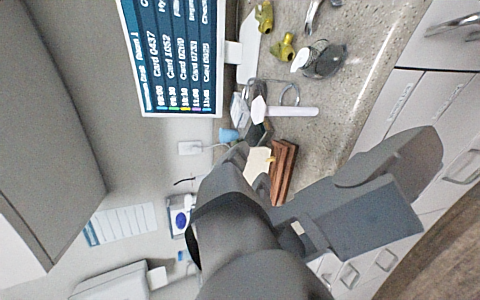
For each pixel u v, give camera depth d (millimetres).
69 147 487
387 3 191
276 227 72
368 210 61
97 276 840
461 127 393
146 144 661
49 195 412
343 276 617
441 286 795
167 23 407
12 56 378
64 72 498
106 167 644
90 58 503
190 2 408
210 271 57
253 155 320
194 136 722
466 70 301
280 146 329
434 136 77
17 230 348
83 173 536
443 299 800
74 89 519
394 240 64
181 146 710
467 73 304
